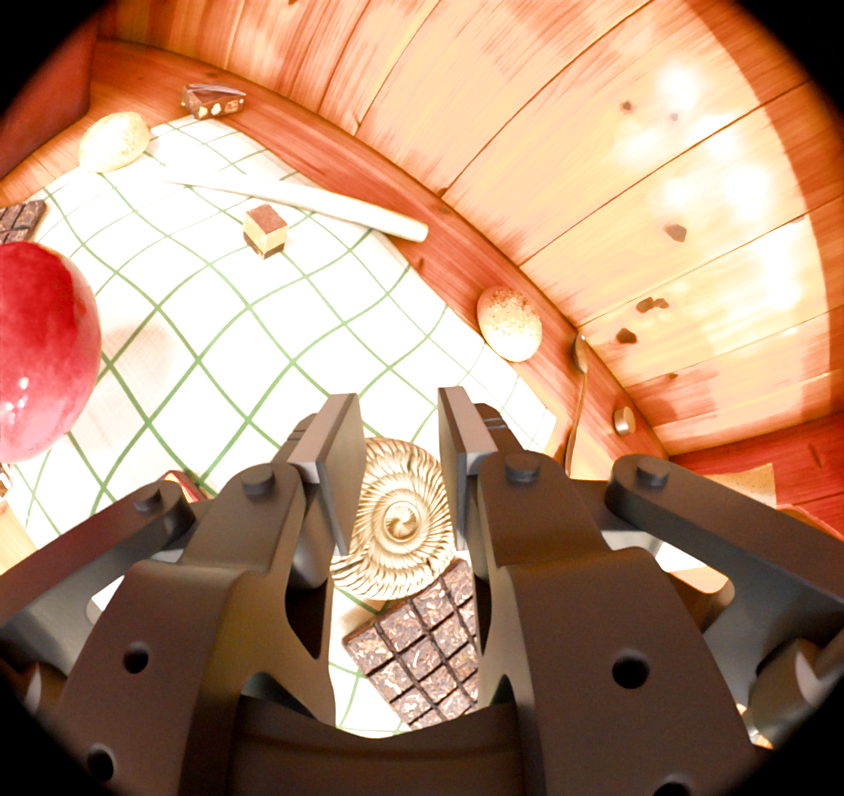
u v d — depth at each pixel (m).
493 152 0.245
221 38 0.161
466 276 0.293
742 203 0.153
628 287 0.297
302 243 0.209
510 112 0.204
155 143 0.152
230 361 0.164
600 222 0.256
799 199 0.103
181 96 0.159
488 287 0.306
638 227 0.239
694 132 0.135
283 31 0.162
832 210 0.078
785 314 0.191
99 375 0.117
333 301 0.211
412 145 0.266
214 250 0.171
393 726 0.139
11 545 0.055
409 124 0.246
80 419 0.106
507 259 0.342
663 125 0.148
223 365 0.161
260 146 0.209
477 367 0.264
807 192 0.091
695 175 0.165
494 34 0.142
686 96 0.113
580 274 0.316
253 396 0.167
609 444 0.357
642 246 0.252
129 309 0.134
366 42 0.173
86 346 0.073
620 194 0.223
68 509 0.090
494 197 0.286
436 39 0.159
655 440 0.459
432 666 0.160
